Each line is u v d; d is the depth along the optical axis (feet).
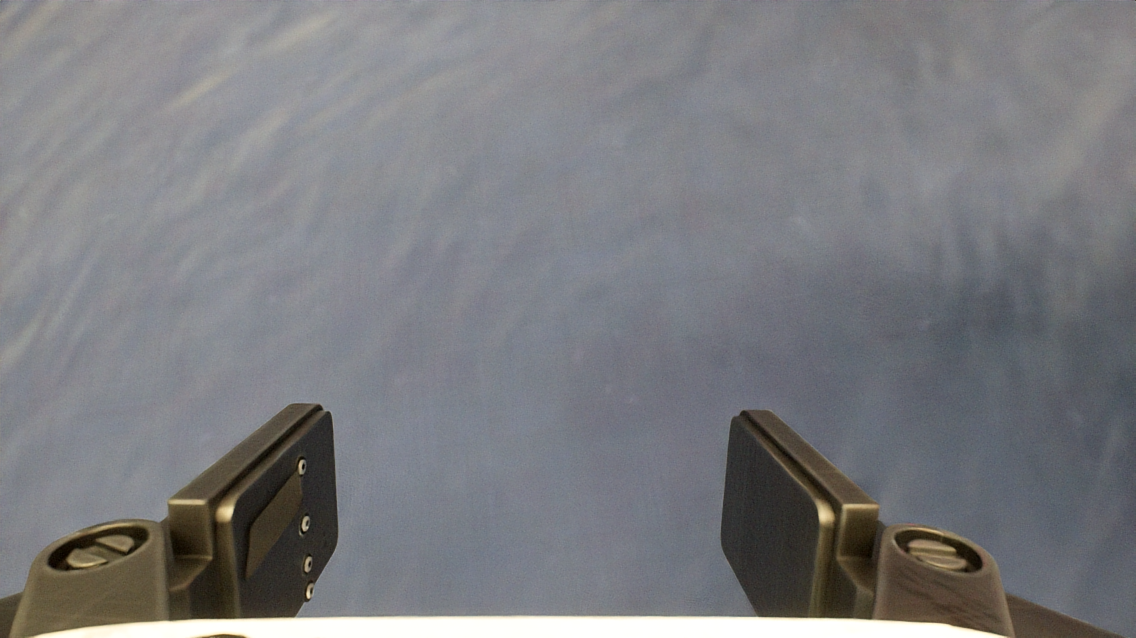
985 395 0.623
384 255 0.687
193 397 0.639
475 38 0.784
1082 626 0.216
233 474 0.261
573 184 0.712
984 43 0.765
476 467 0.610
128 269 0.688
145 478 0.613
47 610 0.184
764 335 0.648
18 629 0.175
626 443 0.615
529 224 0.696
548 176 0.716
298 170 0.726
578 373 0.639
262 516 0.269
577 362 0.643
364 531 0.592
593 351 0.646
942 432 0.612
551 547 0.584
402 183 0.717
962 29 0.773
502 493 0.601
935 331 0.646
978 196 0.696
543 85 0.758
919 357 0.637
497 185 0.714
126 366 0.651
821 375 0.633
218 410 0.634
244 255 0.691
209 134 0.745
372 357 0.649
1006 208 0.691
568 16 0.793
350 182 0.719
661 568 0.576
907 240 0.680
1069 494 0.590
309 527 0.330
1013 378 0.628
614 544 0.584
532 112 0.746
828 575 0.259
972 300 0.656
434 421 0.626
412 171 0.722
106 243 0.699
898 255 0.675
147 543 0.221
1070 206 0.690
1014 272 0.666
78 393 0.643
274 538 0.282
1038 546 0.576
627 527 0.589
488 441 0.618
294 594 0.311
